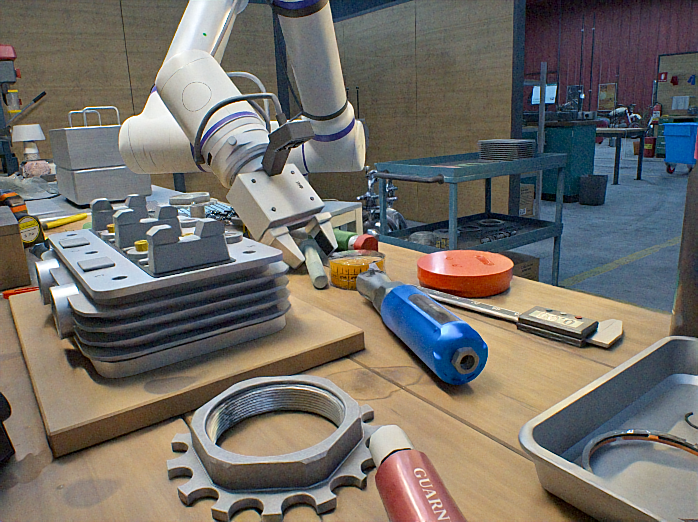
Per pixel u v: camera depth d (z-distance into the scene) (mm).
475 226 2729
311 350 411
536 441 274
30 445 325
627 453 292
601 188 5928
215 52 952
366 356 432
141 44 4275
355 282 596
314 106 1456
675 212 5425
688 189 379
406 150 5432
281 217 673
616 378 321
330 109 1466
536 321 453
